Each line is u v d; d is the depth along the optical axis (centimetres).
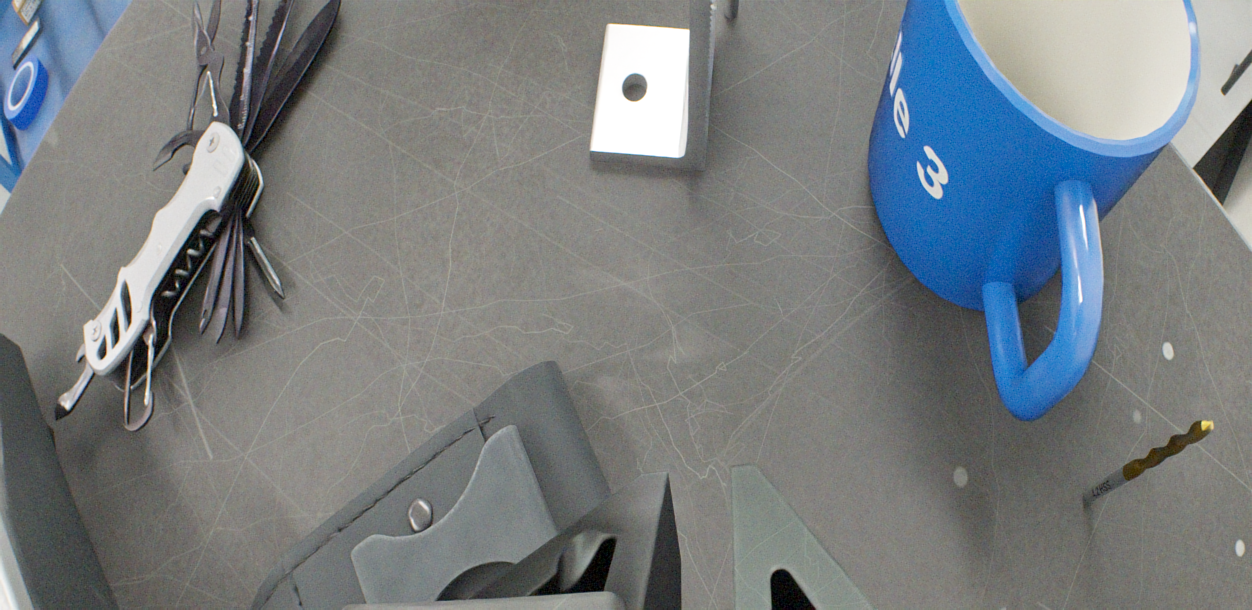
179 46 26.6
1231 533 26.8
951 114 20.2
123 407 22.0
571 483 23.0
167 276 23.2
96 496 22.9
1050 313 27.6
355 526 21.9
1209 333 28.2
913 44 21.0
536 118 27.2
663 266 26.5
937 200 23.0
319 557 21.6
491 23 27.8
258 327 24.8
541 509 21.9
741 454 25.6
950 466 26.2
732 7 28.0
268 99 25.9
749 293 26.6
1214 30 105.6
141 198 25.2
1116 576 26.0
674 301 26.4
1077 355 19.1
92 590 19.8
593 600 7.7
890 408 26.4
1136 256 28.4
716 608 24.7
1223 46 106.0
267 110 25.8
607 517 11.0
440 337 25.4
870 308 26.9
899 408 26.4
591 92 27.5
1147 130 21.1
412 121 26.8
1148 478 26.8
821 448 25.9
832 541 25.4
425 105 26.9
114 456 23.3
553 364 24.1
